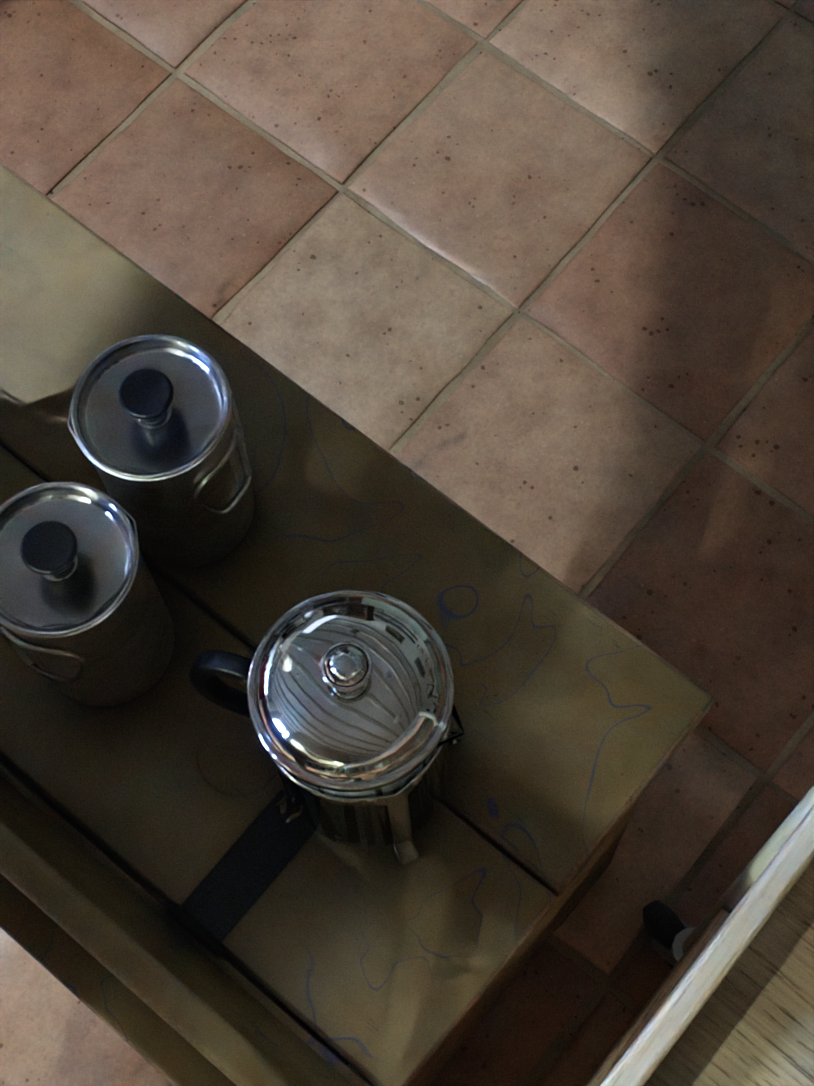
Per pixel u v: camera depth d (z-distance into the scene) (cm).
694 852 146.1
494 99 174.4
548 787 101.9
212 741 103.7
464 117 173.8
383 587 106.8
